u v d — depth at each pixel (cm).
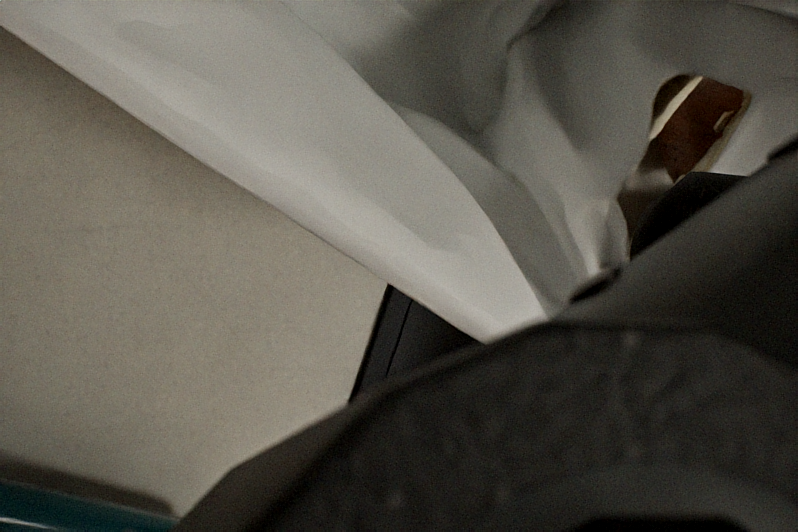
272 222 45.8
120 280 45.0
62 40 27.2
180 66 28.9
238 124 29.5
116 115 42.6
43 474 47.1
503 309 33.5
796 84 34.2
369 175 32.9
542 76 40.8
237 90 30.0
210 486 49.5
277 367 48.3
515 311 33.7
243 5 33.5
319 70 36.2
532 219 37.6
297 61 34.1
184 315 46.3
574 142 38.7
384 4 42.4
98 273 44.6
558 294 35.9
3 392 45.3
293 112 31.5
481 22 43.4
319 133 32.0
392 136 35.4
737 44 36.2
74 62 27.5
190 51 29.6
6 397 45.4
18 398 45.6
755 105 34.8
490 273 33.6
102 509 45.2
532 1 42.0
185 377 47.3
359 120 35.3
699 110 45.1
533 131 38.4
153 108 28.4
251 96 30.3
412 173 34.5
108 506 45.6
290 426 49.5
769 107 34.5
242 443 49.2
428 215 33.5
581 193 36.3
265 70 31.8
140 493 48.7
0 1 26.5
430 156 35.4
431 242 32.5
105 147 42.9
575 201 36.1
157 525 46.3
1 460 46.4
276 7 37.1
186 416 48.0
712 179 9.9
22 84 41.2
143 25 28.8
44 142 42.2
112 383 46.5
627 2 39.5
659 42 38.2
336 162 31.3
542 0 42.0
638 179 49.8
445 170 35.2
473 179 38.6
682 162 46.2
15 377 45.2
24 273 43.8
